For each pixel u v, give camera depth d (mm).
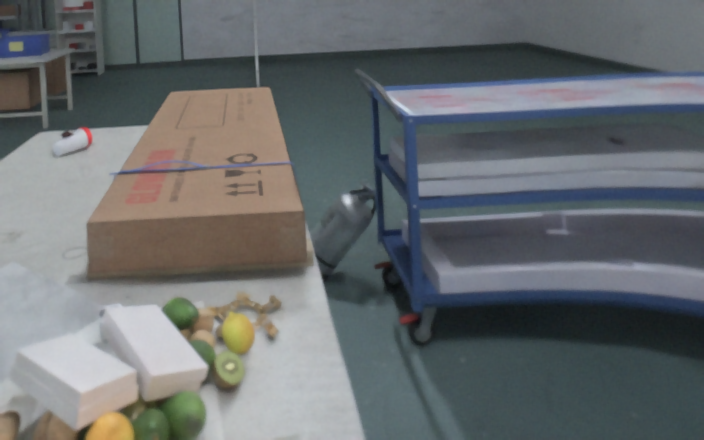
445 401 1753
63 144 2206
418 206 1921
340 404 856
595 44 7200
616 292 1931
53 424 776
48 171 2038
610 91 2175
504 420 1698
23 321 1113
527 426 1687
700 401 1868
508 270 1961
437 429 1660
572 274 1961
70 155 2219
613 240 2288
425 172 1995
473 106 2072
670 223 2368
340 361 948
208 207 1248
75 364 826
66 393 766
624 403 1804
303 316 1080
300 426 820
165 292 1192
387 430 1656
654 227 2369
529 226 2368
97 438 733
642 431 1734
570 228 2369
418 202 1920
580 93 2169
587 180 1994
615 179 1994
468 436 1644
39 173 2022
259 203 1254
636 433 1724
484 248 2261
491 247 2266
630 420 1756
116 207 1279
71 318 1113
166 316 1011
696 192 1917
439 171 1995
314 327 1044
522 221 2368
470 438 1639
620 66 6746
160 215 1221
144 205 1280
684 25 5789
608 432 1709
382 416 1703
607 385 1853
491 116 1912
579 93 2170
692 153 1997
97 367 821
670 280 1961
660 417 1786
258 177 1419
